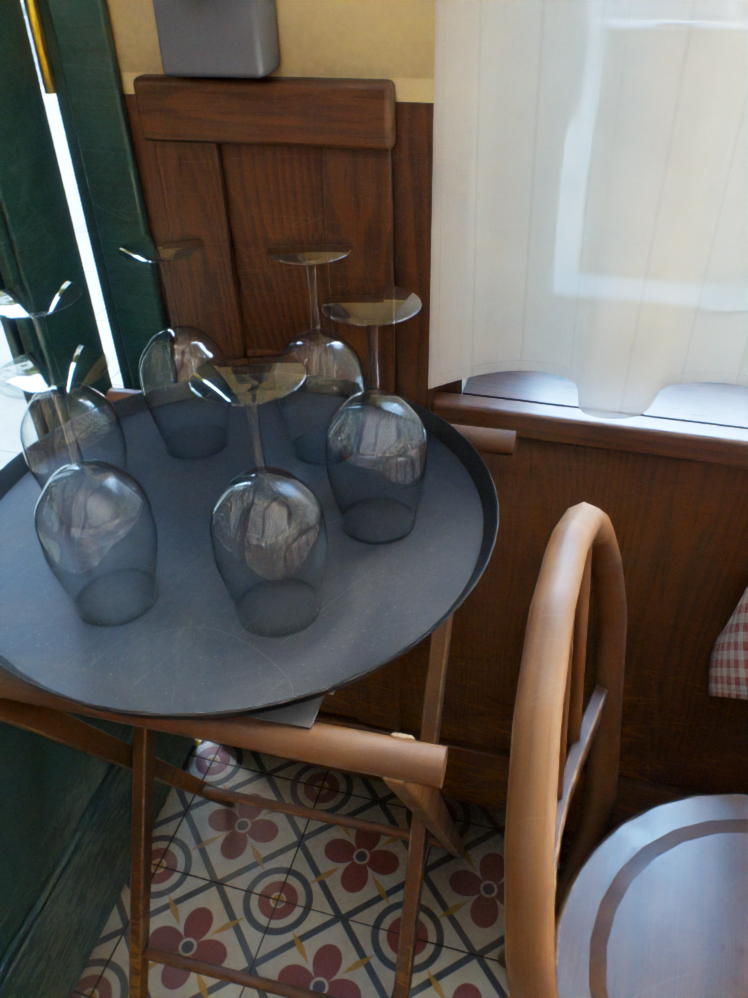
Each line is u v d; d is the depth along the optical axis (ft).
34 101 2.692
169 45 2.390
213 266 2.941
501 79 2.207
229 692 1.801
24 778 3.165
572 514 1.768
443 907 3.963
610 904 2.449
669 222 2.088
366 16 2.349
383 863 4.152
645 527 3.117
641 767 3.930
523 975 1.379
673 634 3.388
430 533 2.223
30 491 2.424
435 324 2.489
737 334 2.492
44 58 2.656
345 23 2.376
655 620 3.371
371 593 2.042
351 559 2.146
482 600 3.575
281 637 1.929
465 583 2.062
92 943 3.775
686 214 2.104
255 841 4.265
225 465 2.508
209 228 2.856
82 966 3.703
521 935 1.370
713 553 3.100
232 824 4.346
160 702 1.783
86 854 3.631
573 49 2.120
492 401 2.936
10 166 2.619
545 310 2.556
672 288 2.232
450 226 2.358
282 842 4.257
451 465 2.478
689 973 2.284
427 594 2.034
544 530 3.259
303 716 1.763
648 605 3.335
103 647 1.917
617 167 2.050
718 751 3.720
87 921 3.705
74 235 3.008
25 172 2.695
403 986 3.064
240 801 3.915
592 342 2.334
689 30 1.820
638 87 1.920
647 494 3.029
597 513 1.842
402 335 2.927
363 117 2.444
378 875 4.102
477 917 3.920
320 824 4.335
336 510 2.314
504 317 2.588
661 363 2.423
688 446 2.759
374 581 2.076
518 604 3.530
